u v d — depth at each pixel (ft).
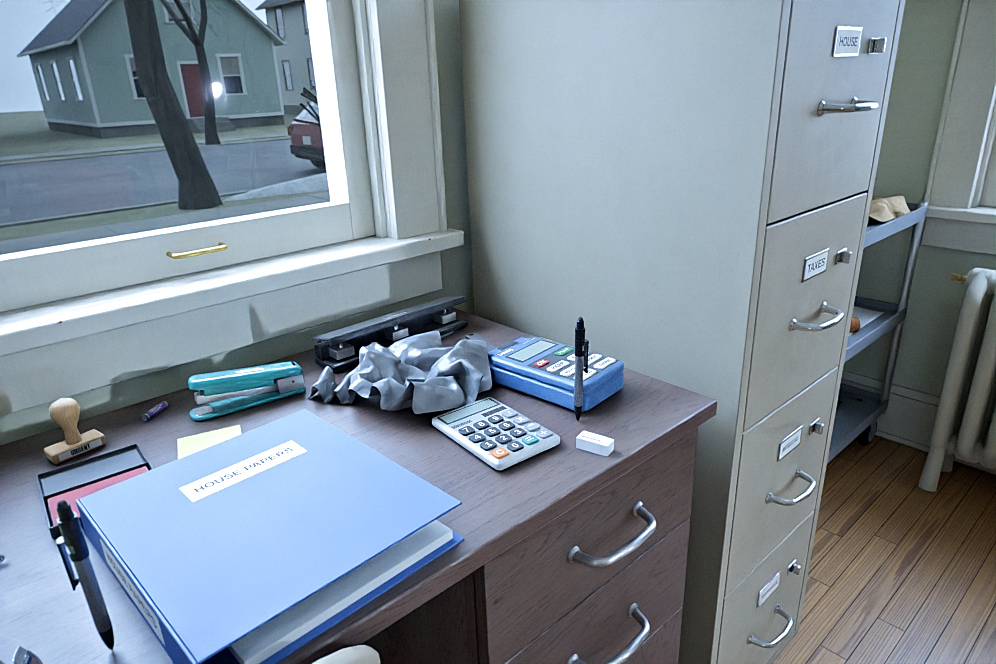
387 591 1.955
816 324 3.597
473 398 3.013
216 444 2.499
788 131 2.839
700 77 2.881
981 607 5.002
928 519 5.982
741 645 4.060
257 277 3.370
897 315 6.422
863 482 6.543
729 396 3.208
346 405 3.087
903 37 6.257
